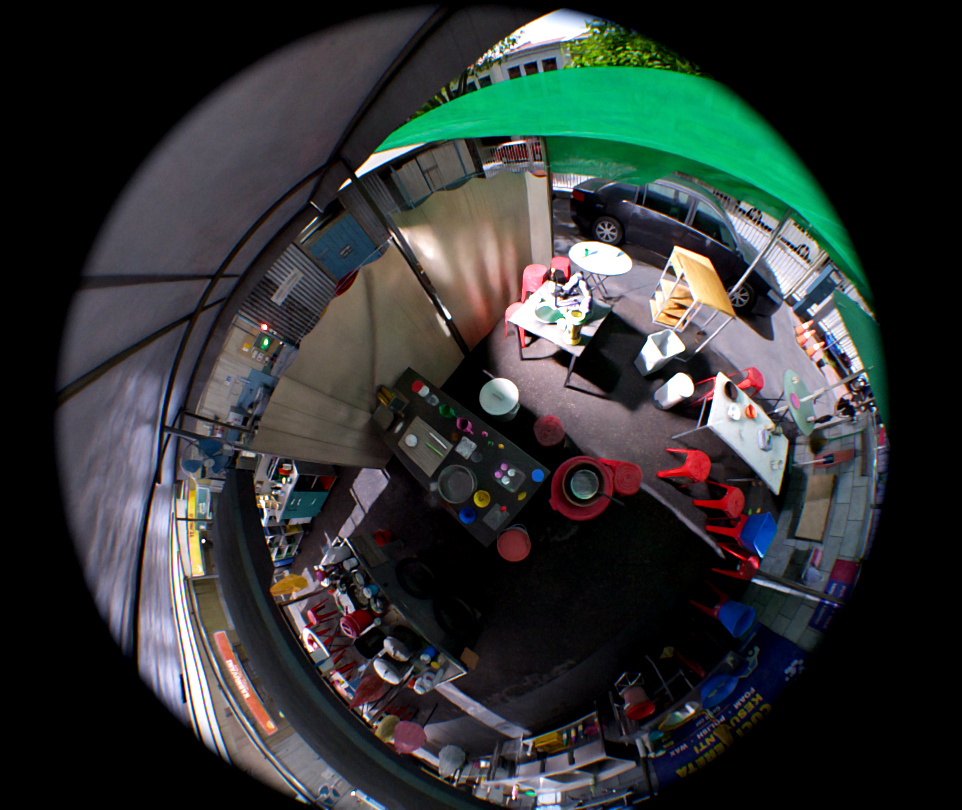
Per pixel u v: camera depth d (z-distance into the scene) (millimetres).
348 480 2727
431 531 2118
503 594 1665
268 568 592
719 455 1242
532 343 2388
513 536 1638
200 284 304
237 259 532
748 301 1007
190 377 806
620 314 2096
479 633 1399
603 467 1205
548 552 1682
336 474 2706
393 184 2892
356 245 2328
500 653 1394
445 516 2122
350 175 526
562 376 2151
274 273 1659
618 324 2074
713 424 889
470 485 1348
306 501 2339
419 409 1662
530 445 2062
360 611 1214
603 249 1632
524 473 1244
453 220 1200
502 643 1444
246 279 909
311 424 1366
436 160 2885
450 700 1192
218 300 671
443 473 1349
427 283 1618
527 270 1985
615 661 930
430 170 3063
